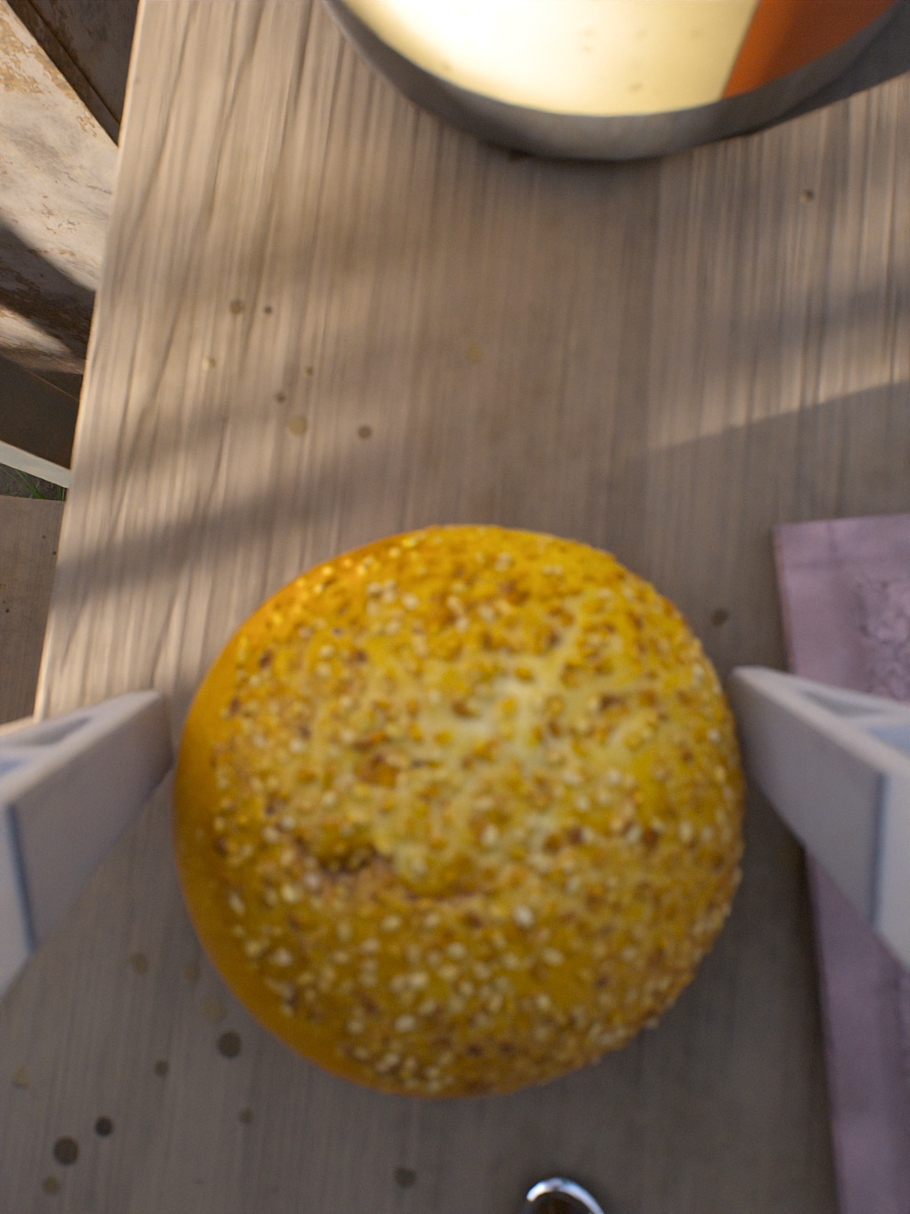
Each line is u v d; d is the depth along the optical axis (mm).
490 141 122
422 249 125
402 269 125
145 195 130
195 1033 117
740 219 121
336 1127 114
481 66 106
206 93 131
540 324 122
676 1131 110
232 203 129
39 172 435
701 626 116
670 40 96
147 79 132
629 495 119
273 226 128
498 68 105
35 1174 117
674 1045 111
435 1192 112
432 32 105
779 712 89
